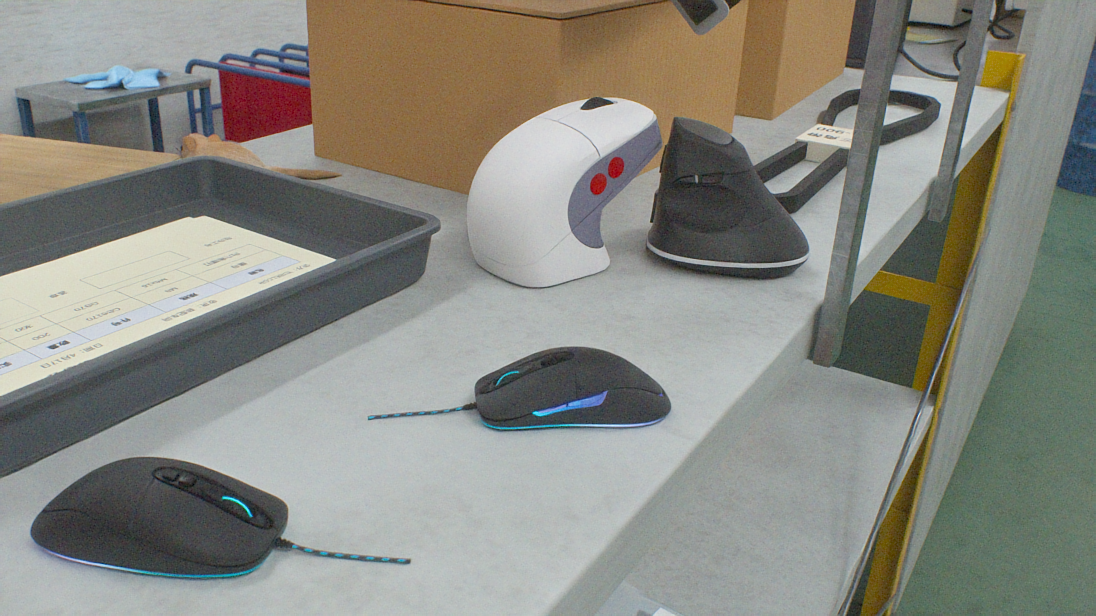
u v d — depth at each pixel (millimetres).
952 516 1921
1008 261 1771
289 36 3606
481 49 636
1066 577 1766
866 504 1053
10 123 2784
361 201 556
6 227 522
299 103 3159
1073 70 2024
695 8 527
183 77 2941
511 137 543
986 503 1967
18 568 314
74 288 498
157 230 578
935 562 1789
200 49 3281
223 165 613
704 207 565
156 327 462
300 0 3609
